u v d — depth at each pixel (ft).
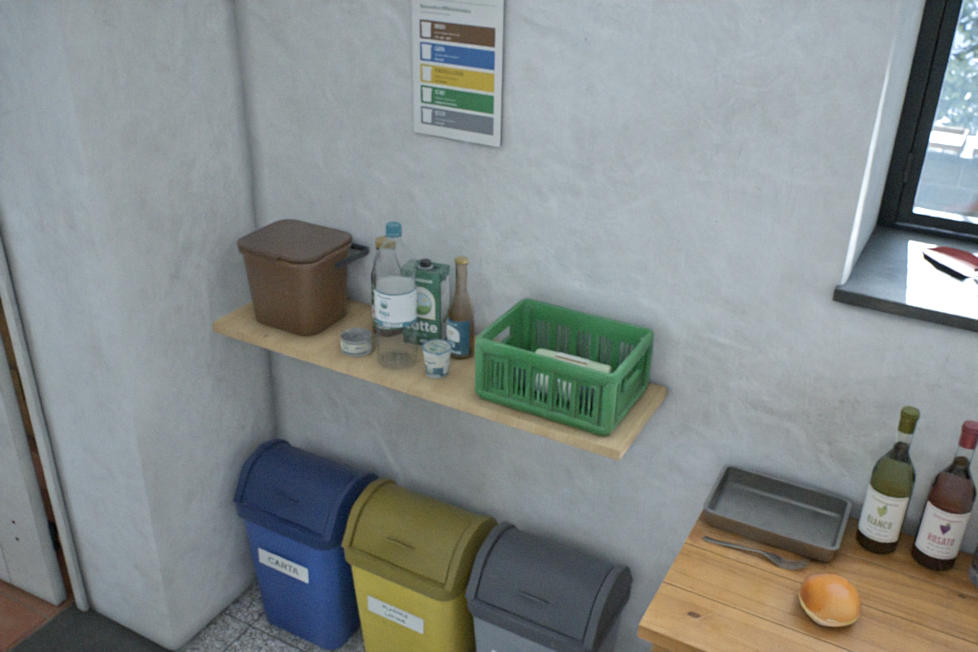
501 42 6.002
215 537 8.274
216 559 8.361
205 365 7.624
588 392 5.998
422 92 6.441
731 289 5.941
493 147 6.372
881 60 5.012
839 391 5.861
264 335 6.999
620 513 7.110
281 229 7.116
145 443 7.228
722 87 5.464
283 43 6.888
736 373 6.162
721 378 6.231
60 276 6.765
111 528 7.848
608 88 5.802
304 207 7.444
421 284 6.666
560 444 7.133
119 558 7.983
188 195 7.009
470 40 6.104
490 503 7.750
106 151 6.261
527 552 6.928
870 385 5.748
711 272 5.962
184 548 7.939
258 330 7.068
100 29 5.994
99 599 8.459
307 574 7.770
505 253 6.669
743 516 6.088
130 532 7.726
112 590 8.275
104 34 6.030
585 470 7.114
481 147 6.420
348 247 6.996
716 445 6.456
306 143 7.170
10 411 7.646
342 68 6.723
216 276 7.489
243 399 8.158
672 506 6.845
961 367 5.438
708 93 5.517
